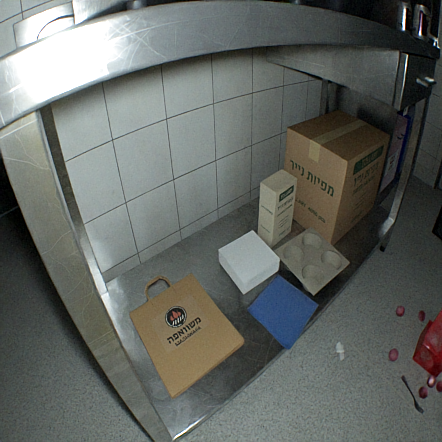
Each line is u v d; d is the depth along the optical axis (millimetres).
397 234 1303
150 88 788
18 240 1462
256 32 223
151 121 841
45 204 200
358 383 798
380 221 1109
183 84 849
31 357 916
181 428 608
